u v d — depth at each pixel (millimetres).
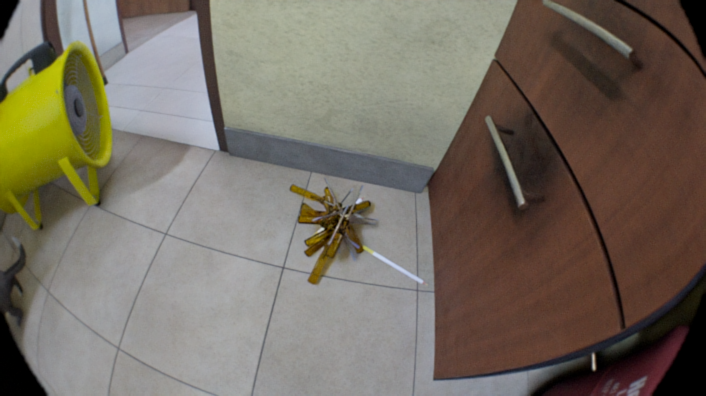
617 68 158
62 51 564
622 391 118
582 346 145
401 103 560
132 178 613
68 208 491
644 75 123
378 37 459
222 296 476
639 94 133
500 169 378
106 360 301
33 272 323
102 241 472
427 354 458
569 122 236
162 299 436
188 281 478
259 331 445
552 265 226
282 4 427
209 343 406
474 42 434
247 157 729
